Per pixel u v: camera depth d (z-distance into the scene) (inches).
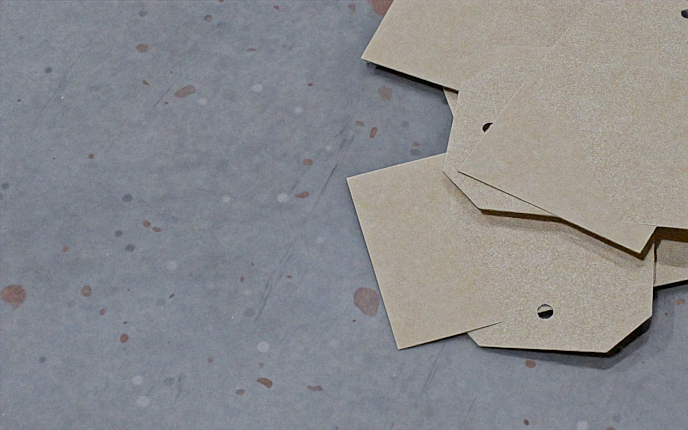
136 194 15.12
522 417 13.71
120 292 14.47
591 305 14.13
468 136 15.14
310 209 15.01
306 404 13.79
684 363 14.01
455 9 16.26
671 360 14.03
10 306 14.38
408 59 15.88
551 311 14.34
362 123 15.61
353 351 14.10
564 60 15.68
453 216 14.80
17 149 15.44
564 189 14.62
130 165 15.32
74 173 15.27
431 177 15.06
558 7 16.30
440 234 14.71
